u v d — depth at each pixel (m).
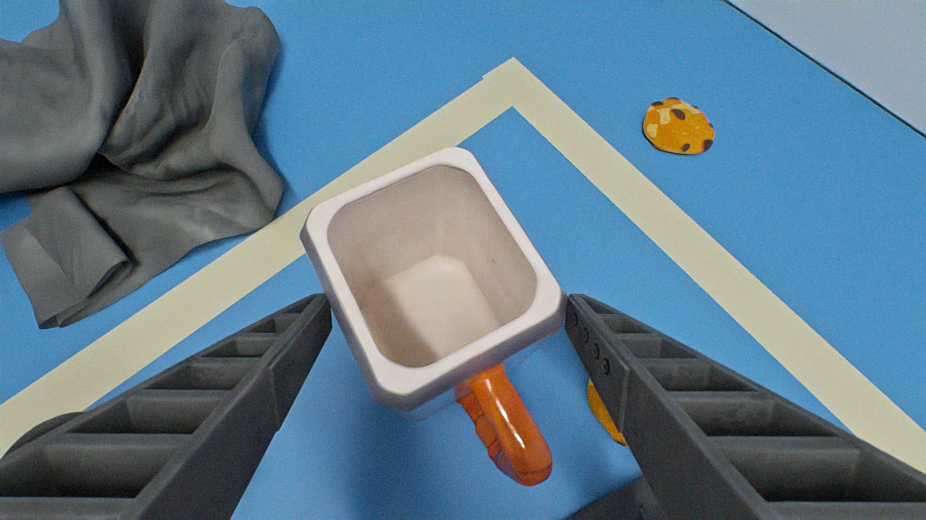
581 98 0.322
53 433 0.081
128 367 0.248
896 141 0.310
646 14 0.353
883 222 0.286
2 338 0.254
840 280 0.272
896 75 0.304
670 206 0.289
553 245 0.278
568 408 0.243
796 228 0.284
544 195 0.292
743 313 0.263
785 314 0.263
